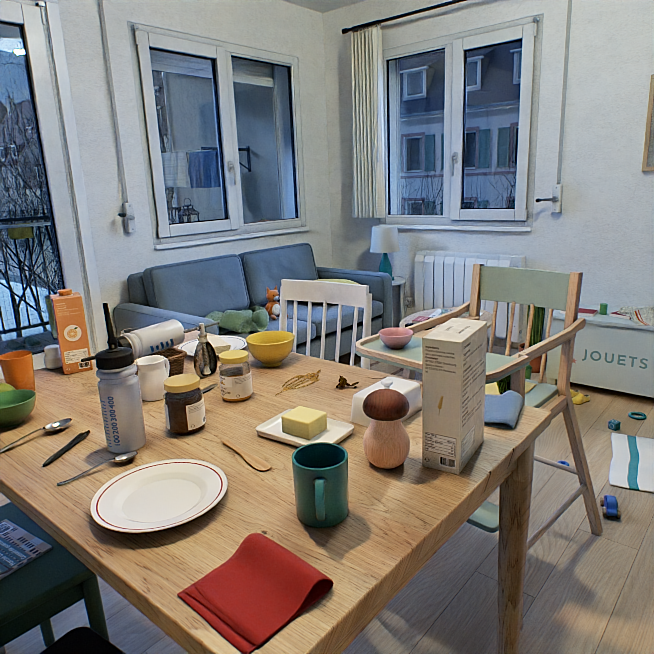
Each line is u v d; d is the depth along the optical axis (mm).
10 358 1358
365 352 1518
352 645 1482
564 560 1774
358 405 1093
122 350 997
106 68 2966
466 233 3806
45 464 977
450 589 1669
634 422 2729
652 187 3031
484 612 1576
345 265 4570
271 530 772
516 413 1086
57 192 2837
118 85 3029
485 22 3418
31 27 2643
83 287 3030
